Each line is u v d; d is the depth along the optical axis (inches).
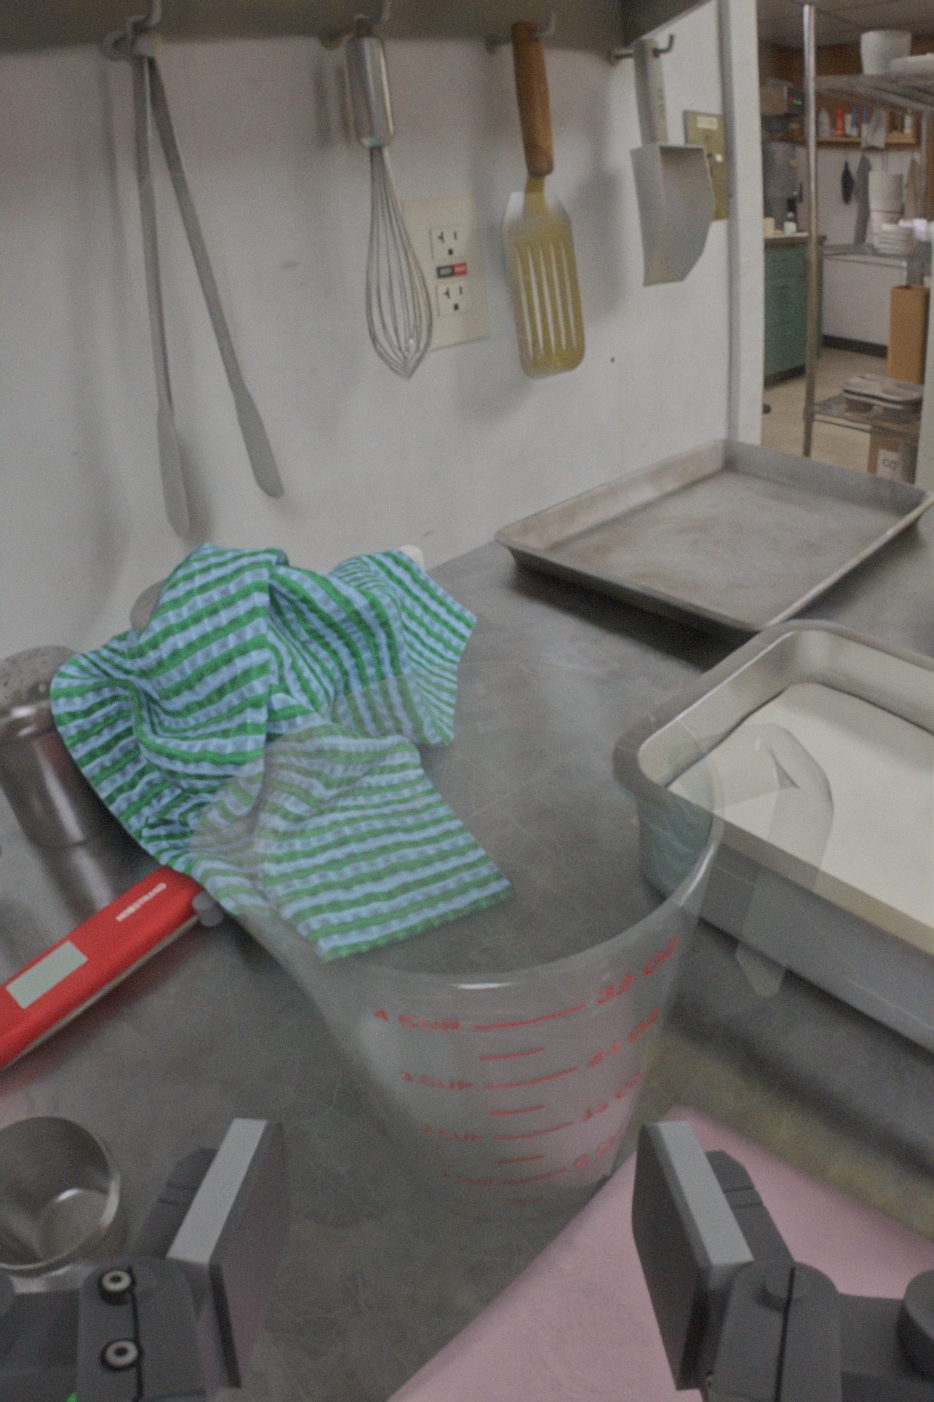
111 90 15.16
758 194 31.12
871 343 211.53
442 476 26.27
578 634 21.88
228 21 16.05
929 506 25.21
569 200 25.29
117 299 17.51
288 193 19.17
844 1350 2.64
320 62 18.00
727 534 26.34
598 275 27.47
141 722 14.76
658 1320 3.66
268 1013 12.81
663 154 25.61
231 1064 12.01
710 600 22.72
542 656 21.13
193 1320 2.70
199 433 20.33
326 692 16.71
